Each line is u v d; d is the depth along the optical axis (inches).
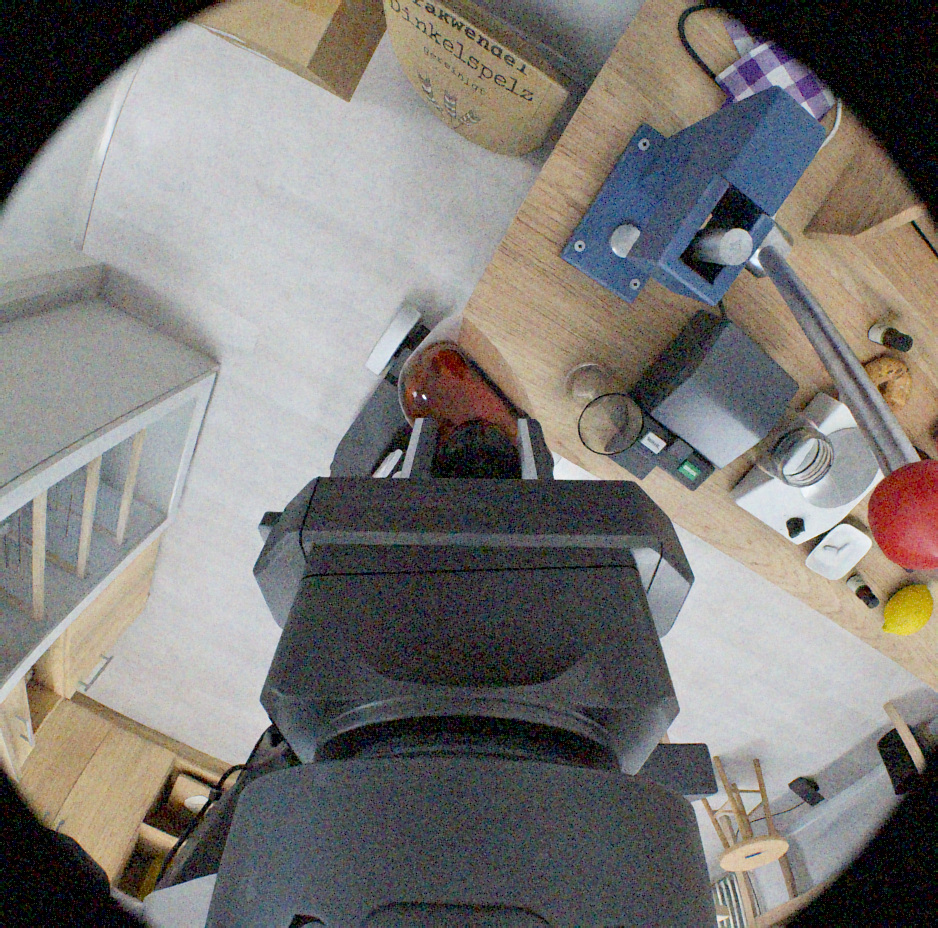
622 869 2.05
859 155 16.84
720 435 20.11
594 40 31.50
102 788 79.42
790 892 86.45
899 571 27.42
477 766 2.29
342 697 3.33
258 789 2.64
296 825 2.25
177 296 52.05
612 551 4.41
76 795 75.39
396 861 1.98
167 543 69.62
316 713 3.47
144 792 83.50
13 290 38.96
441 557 4.37
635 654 3.57
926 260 16.63
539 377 23.37
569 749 3.27
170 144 44.24
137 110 42.37
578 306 21.67
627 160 17.95
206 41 39.12
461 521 4.60
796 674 74.46
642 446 21.19
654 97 17.37
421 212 46.77
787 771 88.48
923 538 4.81
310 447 60.27
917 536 4.86
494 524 4.56
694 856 2.42
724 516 26.38
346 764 2.40
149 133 43.64
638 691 3.34
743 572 65.08
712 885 105.20
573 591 4.05
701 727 81.98
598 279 20.28
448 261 48.88
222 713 89.51
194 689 86.58
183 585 73.52
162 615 77.37
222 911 2.15
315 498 4.90
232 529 67.38
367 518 4.65
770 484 23.00
